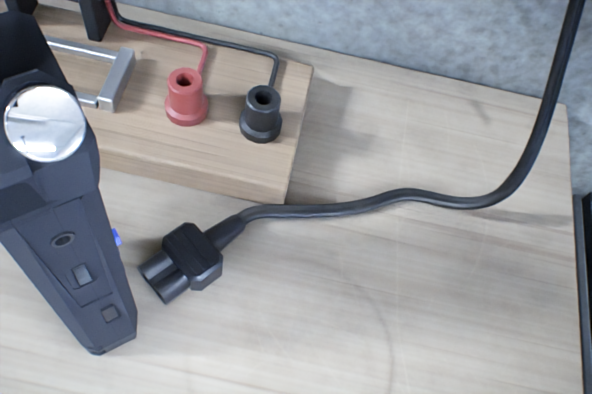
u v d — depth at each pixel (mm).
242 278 219
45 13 249
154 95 235
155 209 228
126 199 229
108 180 232
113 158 225
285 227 231
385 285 224
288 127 235
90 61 239
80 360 198
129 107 231
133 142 223
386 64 278
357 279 224
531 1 237
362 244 231
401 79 275
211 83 241
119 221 224
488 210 245
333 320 215
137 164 226
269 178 222
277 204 230
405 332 216
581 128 295
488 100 275
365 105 265
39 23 246
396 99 269
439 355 213
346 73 273
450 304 223
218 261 209
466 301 224
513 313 224
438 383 208
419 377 208
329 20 266
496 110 272
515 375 212
